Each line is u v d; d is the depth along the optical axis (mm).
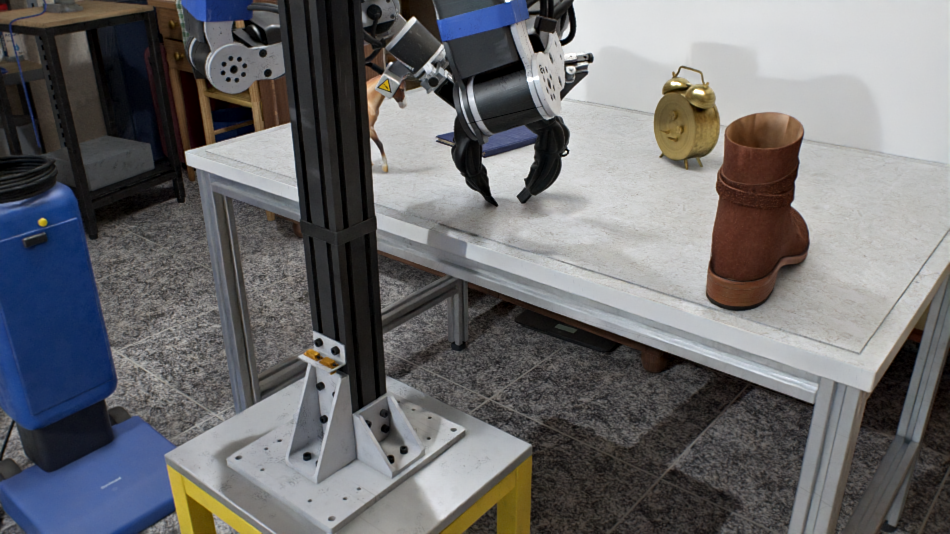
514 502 1086
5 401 1537
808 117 1448
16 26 2644
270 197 1332
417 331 2292
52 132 3510
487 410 1948
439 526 947
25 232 1415
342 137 870
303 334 2283
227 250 1501
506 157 1379
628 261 1001
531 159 1368
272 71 980
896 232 1075
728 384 2039
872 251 1021
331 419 980
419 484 1005
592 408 1952
